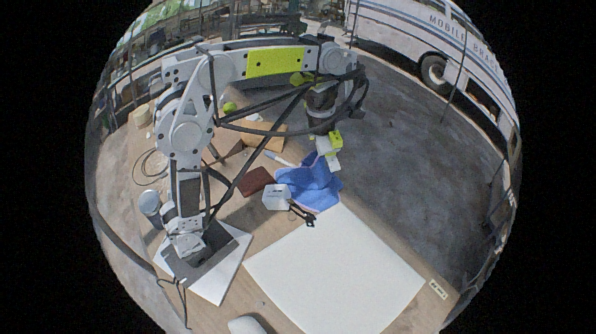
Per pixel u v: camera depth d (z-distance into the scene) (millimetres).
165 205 348
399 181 1823
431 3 3599
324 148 438
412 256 526
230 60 210
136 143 720
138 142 725
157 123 206
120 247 321
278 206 579
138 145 713
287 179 651
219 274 436
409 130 2425
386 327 364
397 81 3561
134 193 554
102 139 1751
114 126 1962
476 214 1586
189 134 232
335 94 373
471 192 1806
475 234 1407
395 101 2919
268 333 352
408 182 1825
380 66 4026
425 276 473
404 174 1891
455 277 1113
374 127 2351
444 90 3426
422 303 404
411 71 4322
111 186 1339
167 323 673
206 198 316
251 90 2646
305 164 726
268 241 538
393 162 1987
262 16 1798
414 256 526
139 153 683
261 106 288
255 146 765
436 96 3512
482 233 1401
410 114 2720
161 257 422
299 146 801
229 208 592
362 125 2345
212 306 378
